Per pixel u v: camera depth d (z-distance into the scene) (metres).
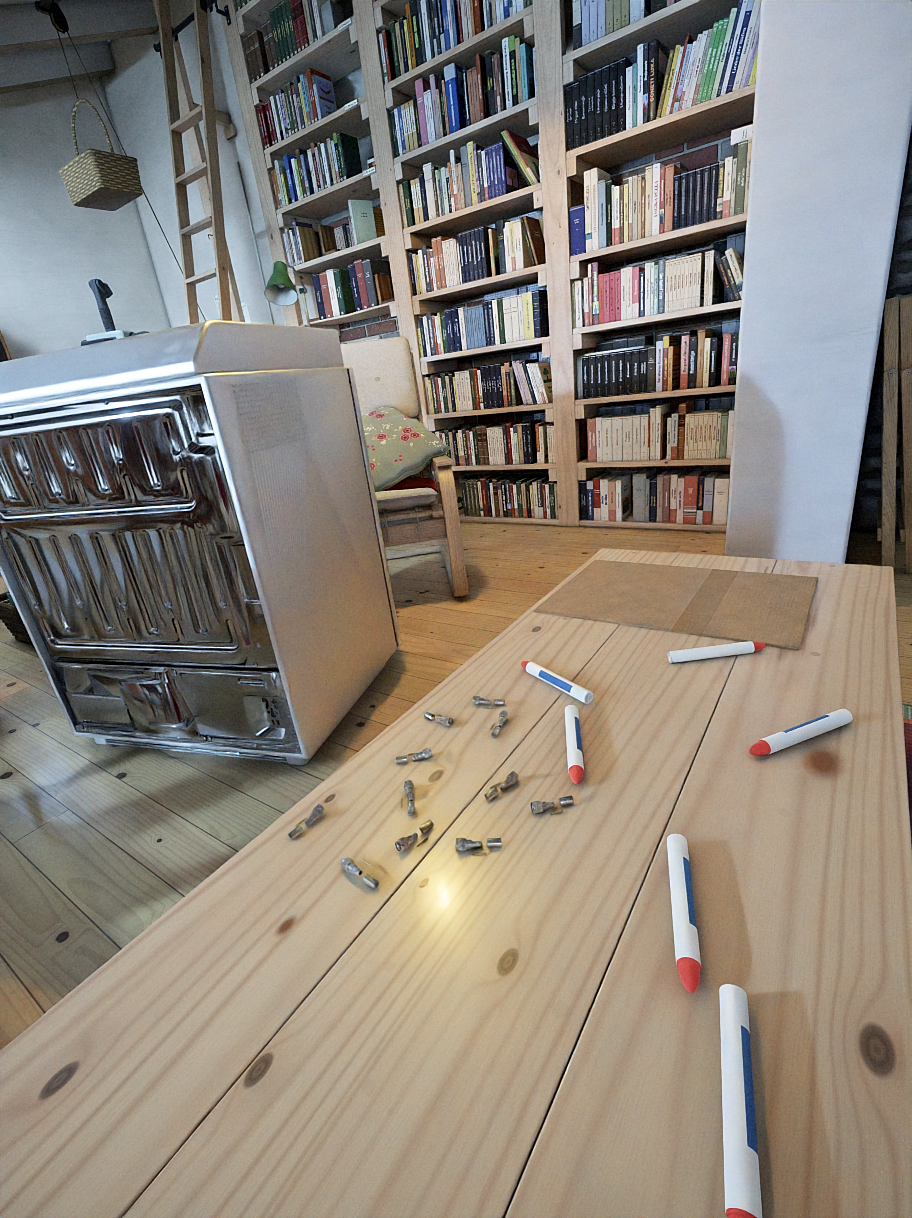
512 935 0.451
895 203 1.337
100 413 1.107
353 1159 0.332
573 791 0.593
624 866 0.498
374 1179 0.323
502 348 2.841
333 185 3.030
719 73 2.005
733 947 0.420
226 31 3.038
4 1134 0.367
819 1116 0.324
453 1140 0.335
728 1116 0.317
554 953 0.433
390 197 2.868
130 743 1.523
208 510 1.115
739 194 2.099
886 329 1.732
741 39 1.941
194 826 1.203
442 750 0.686
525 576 2.377
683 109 2.097
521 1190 0.310
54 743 1.596
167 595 1.251
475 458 3.197
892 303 1.703
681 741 0.645
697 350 2.374
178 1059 0.396
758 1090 0.338
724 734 0.647
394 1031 0.395
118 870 1.113
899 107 1.275
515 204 2.641
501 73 2.397
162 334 1.045
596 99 2.235
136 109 4.046
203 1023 0.417
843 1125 0.319
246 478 1.096
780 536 1.745
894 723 0.628
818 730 0.616
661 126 2.155
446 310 2.945
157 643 1.327
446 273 2.868
